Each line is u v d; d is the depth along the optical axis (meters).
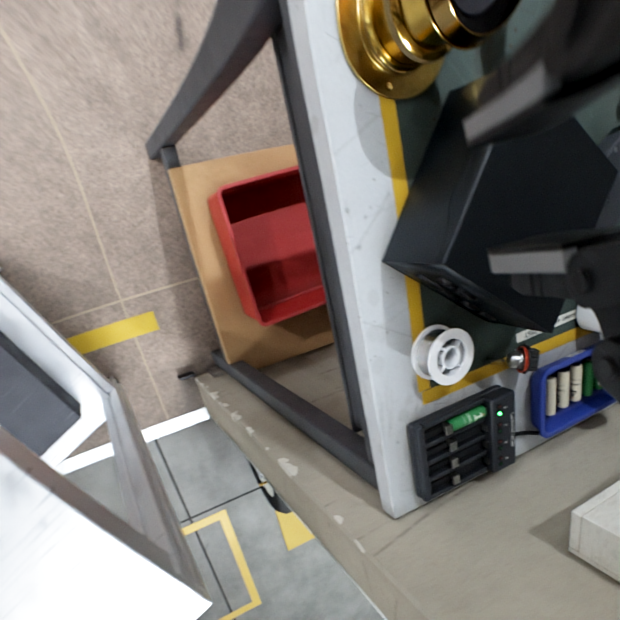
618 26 0.074
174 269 1.108
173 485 1.302
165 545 0.478
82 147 0.929
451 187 0.360
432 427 0.509
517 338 0.536
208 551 1.430
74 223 0.973
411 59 0.331
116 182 0.981
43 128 0.895
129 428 0.784
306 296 1.074
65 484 0.379
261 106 1.056
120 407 0.889
